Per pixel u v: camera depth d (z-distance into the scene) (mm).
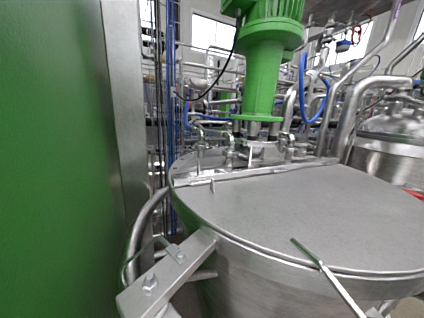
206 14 5039
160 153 1069
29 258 207
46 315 231
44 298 229
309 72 873
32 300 207
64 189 302
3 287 169
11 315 176
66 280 289
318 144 1011
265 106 576
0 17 186
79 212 358
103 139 596
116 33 534
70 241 312
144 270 850
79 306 331
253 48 536
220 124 1553
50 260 248
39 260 224
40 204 234
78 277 335
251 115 568
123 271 348
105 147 617
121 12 524
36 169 230
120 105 596
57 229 271
